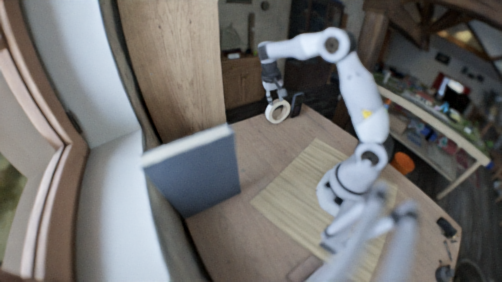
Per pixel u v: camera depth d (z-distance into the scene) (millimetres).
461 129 968
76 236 158
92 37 205
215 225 364
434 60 4072
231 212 396
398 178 487
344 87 265
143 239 195
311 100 2729
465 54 2662
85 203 212
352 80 246
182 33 403
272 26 2261
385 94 1499
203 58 495
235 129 663
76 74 219
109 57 256
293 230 356
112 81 291
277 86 484
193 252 336
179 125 594
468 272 441
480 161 731
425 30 2248
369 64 1350
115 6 272
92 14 177
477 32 1555
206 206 386
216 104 643
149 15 314
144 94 442
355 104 259
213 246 323
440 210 361
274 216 385
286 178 479
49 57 154
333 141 635
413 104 1260
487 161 666
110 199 235
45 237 85
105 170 285
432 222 334
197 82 537
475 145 801
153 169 228
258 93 2450
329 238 265
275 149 585
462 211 1009
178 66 461
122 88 317
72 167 207
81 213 194
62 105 224
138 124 399
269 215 386
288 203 415
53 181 150
